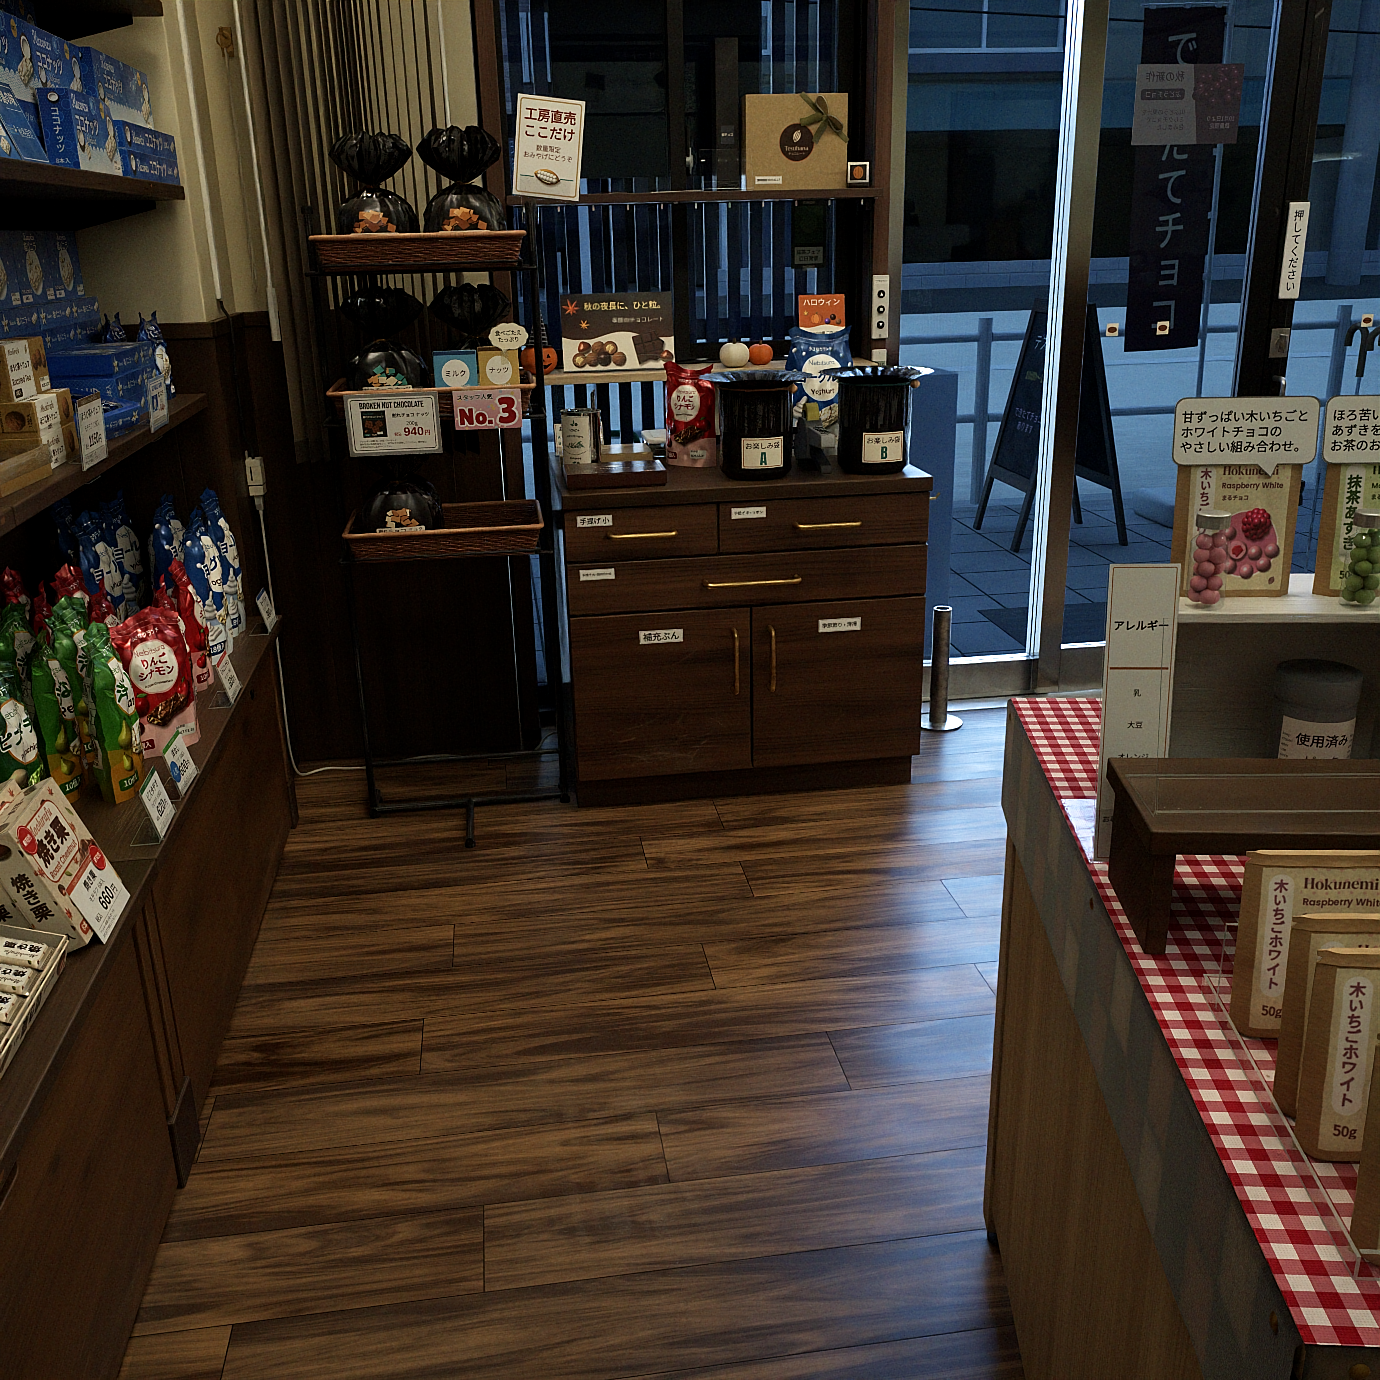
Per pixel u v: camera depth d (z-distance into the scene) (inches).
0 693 65.41
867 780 117.27
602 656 107.44
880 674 111.51
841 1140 71.87
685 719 110.30
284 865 105.00
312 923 96.01
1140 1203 36.26
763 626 108.59
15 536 95.47
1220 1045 32.42
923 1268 62.94
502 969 89.39
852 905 96.63
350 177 103.48
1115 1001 37.25
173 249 98.02
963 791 115.48
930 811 111.72
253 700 98.32
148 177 86.48
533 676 127.54
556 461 117.40
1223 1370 27.79
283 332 105.27
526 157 98.18
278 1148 72.36
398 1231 66.11
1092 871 41.21
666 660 108.35
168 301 99.13
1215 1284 28.40
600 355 117.30
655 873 102.17
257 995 87.05
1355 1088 27.86
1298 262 125.91
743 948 91.24
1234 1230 27.21
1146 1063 34.01
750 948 91.22
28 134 66.48
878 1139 71.88
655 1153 71.23
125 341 96.32
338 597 121.05
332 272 94.52
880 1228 65.51
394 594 121.70
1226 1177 28.03
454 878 102.18
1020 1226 55.25
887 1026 81.97
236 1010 85.41
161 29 93.27
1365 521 40.37
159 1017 67.52
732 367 118.77
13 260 82.27
